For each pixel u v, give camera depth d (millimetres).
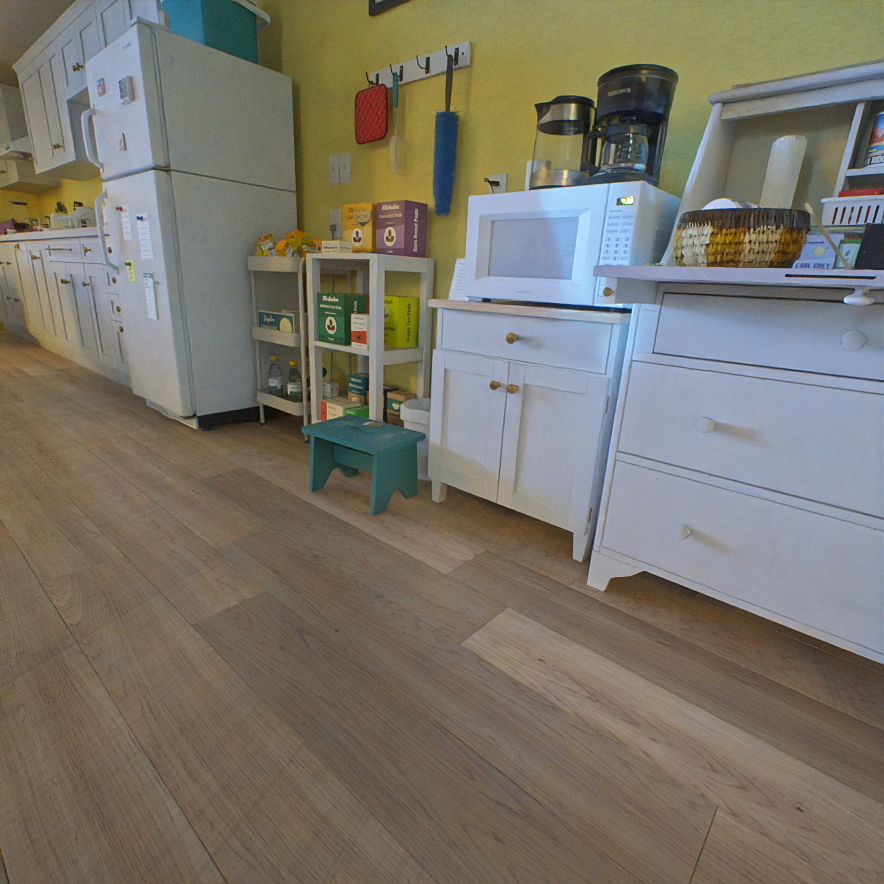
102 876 627
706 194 1193
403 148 1966
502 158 1696
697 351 1005
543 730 861
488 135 1712
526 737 846
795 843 702
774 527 979
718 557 1060
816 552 941
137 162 2011
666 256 1125
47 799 713
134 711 861
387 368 2287
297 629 1076
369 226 1970
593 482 1298
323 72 2168
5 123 4468
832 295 849
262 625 1084
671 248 1128
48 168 3906
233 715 862
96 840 665
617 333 1188
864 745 861
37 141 3973
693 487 1064
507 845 682
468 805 732
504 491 1487
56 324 3756
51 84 3484
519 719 880
